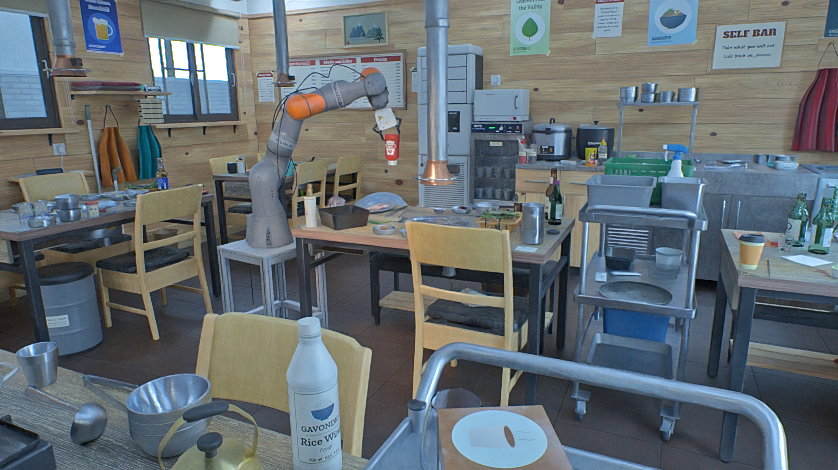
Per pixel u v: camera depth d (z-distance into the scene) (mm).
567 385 2481
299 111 2624
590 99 4332
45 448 812
